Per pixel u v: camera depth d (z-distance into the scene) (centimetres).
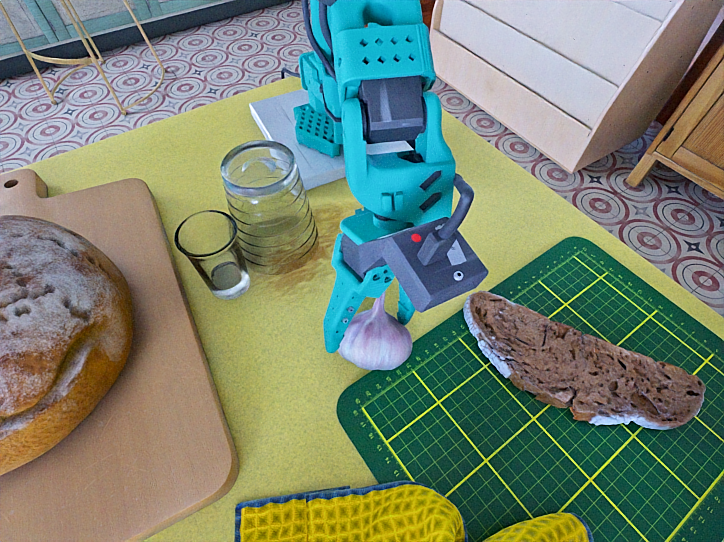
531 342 32.1
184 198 43.8
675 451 28.7
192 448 27.1
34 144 168.0
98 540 24.1
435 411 30.3
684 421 28.2
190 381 29.8
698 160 130.7
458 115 179.7
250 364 32.8
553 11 141.3
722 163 126.2
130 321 30.1
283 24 230.2
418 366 32.4
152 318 32.8
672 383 30.0
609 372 30.7
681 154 134.0
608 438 29.2
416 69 21.3
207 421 28.1
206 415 28.3
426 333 34.0
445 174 23.4
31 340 23.7
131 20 203.8
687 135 130.0
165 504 25.2
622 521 26.3
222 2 222.9
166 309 33.3
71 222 38.8
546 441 29.1
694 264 132.3
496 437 29.2
